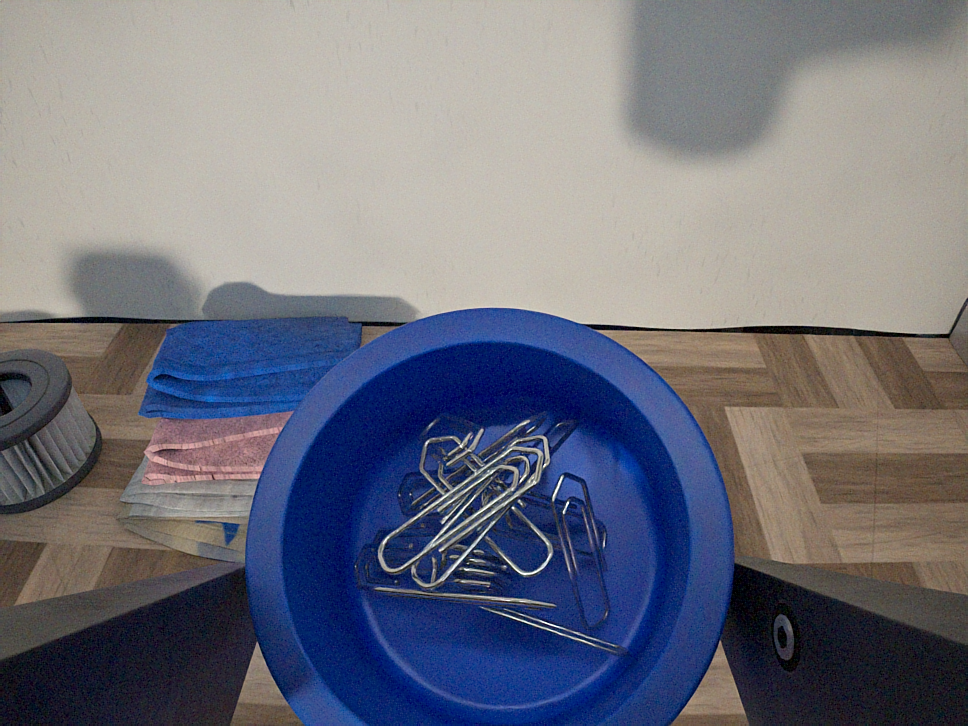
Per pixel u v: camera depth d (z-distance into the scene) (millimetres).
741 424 429
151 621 72
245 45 375
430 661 117
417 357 107
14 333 497
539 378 117
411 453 130
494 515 93
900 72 379
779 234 453
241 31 370
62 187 438
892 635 59
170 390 388
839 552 357
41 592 335
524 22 368
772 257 466
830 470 400
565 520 108
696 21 361
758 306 494
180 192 438
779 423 430
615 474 123
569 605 117
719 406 442
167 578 89
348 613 118
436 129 410
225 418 397
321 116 404
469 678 115
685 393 451
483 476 97
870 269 470
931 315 489
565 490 123
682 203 435
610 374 101
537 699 112
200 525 366
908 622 57
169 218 451
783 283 481
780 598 83
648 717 85
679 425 97
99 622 62
